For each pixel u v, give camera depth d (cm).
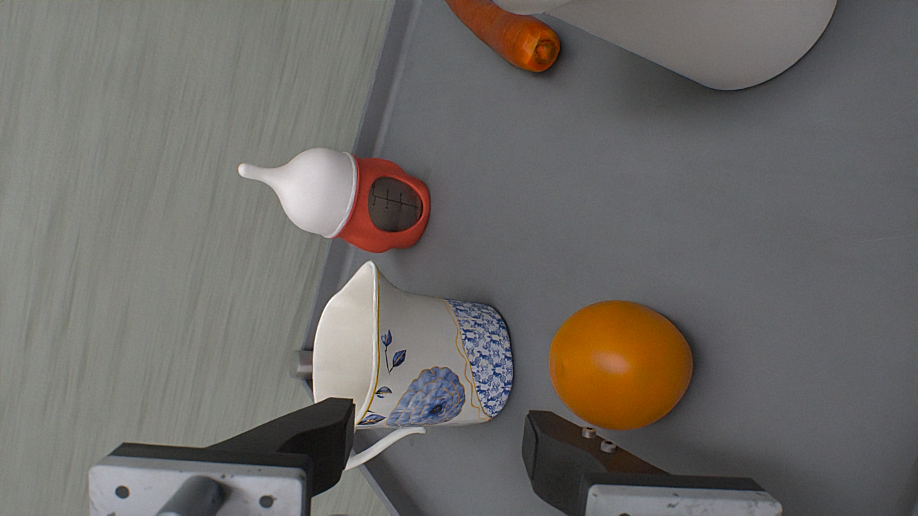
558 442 15.6
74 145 36.5
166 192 40.7
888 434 14.6
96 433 42.3
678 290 20.6
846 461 15.3
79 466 42.2
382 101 43.8
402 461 34.2
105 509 10.1
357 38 45.9
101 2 35.2
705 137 20.7
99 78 36.3
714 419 18.6
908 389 14.4
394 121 43.3
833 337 16.1
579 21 15.3
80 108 36.2
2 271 36.0
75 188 37.2
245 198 44.2
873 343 15.2
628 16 14.4
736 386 18.2
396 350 22.7
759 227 18.4
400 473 33.9
